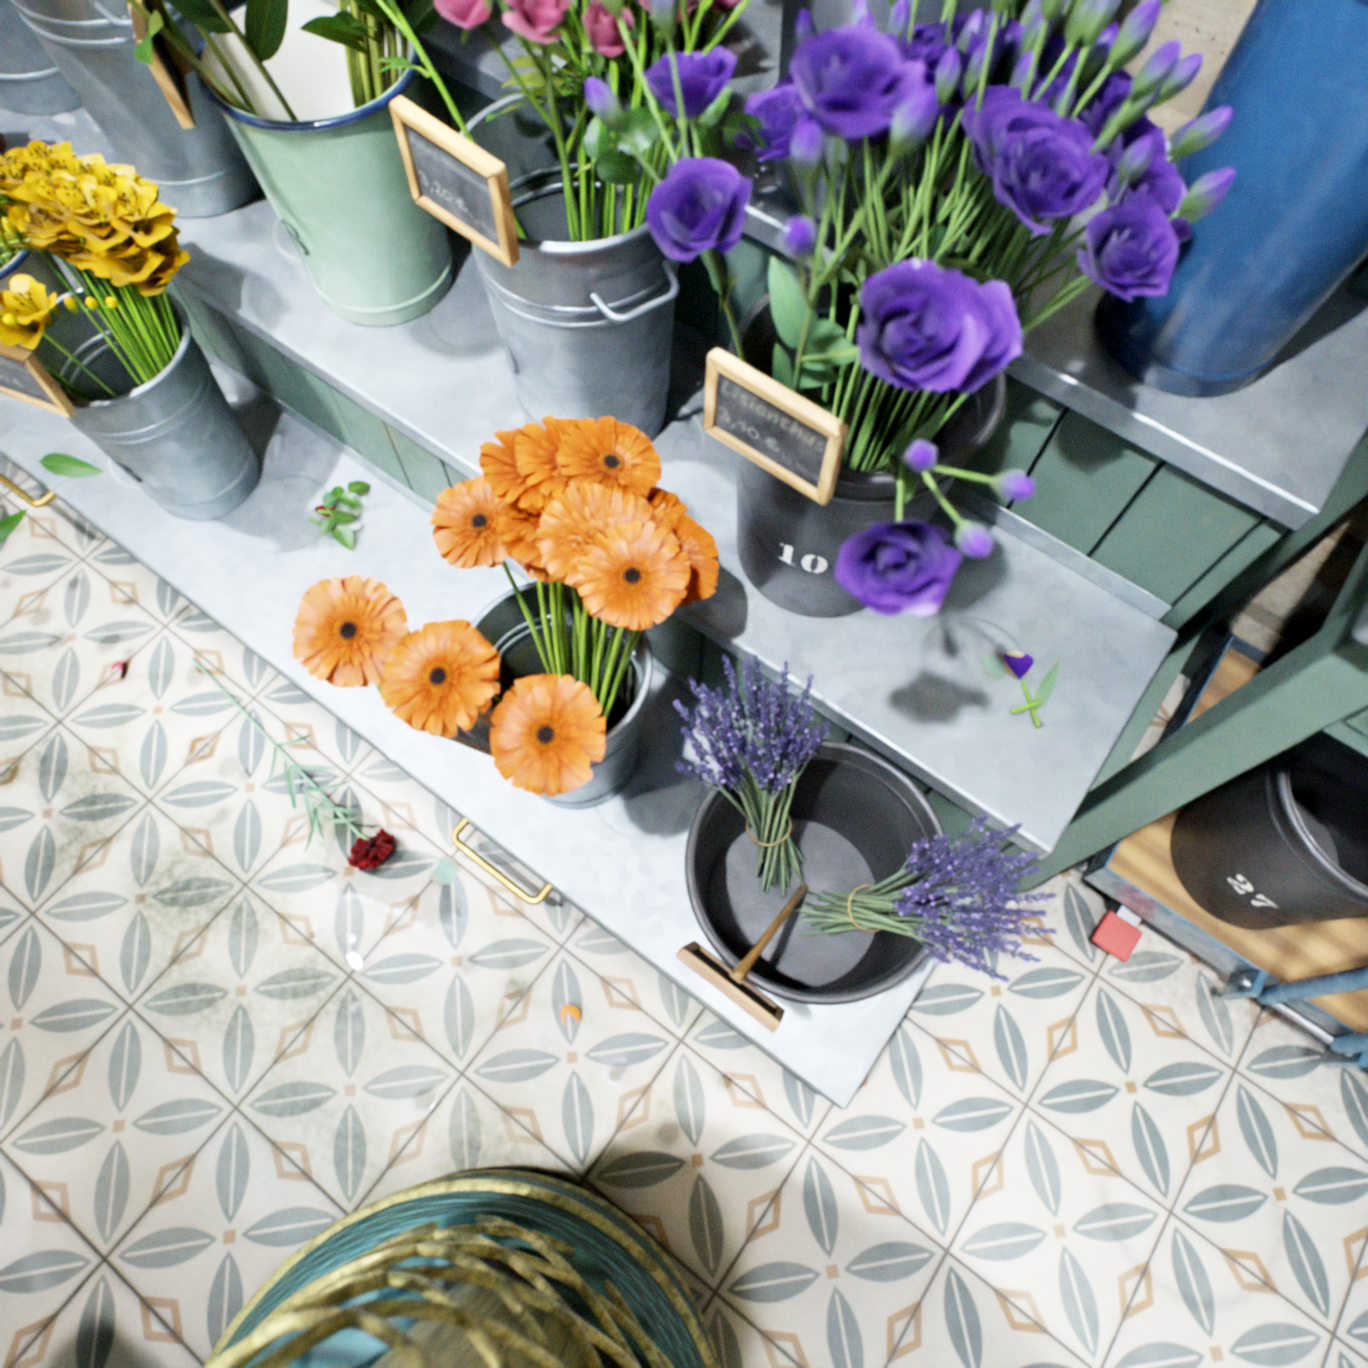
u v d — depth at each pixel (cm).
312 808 131.2
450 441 102.6
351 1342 87.4
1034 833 85.6
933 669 92.2
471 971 122.5
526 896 114.2
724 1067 118.3
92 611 143.3
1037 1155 114.7
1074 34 52.2
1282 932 110.3
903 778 90.6
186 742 134.8
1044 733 89.7
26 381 94.4
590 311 79.5
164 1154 112.9
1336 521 107.9
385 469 123.8
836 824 106.5
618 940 123.6
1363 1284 109.9
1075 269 83.6
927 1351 106.2
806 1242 110.4
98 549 147.9
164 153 107.5
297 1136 114.0
